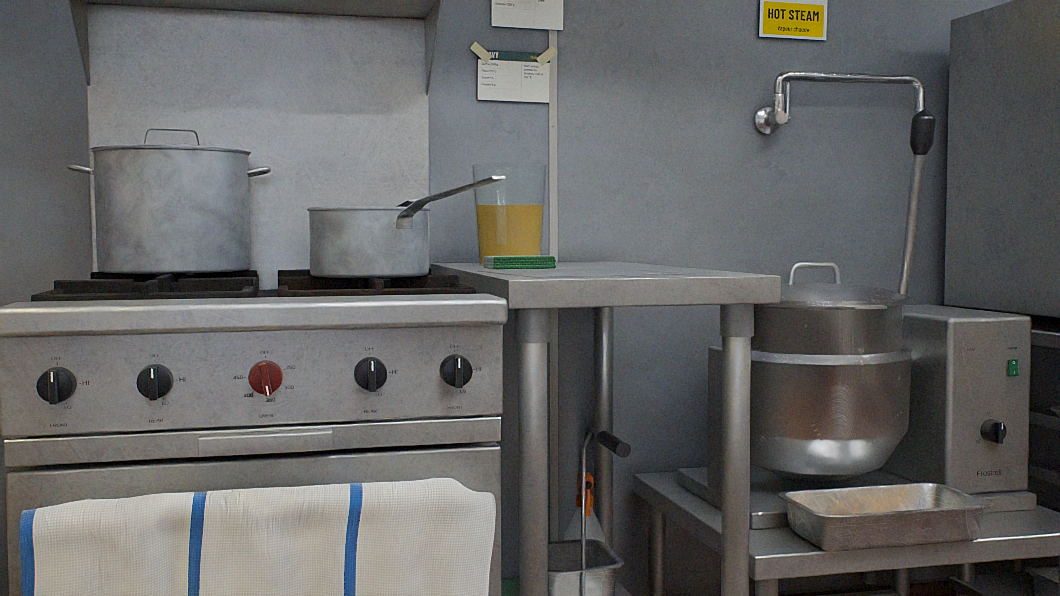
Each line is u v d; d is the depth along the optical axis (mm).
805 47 2363
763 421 1922
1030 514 1957
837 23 2377
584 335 2282
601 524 2226
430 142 2181
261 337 1334
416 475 1394
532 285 1448
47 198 2018
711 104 2319
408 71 2030
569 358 2277
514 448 2261
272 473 1351
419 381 1384
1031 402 2553
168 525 1264
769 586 1737
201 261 1712
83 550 1234
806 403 1878
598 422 2215
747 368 1565
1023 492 1997
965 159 2315
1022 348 1983
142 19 1915
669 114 2298
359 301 1330
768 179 2361
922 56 2431
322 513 1302
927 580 2519
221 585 1276
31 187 2011
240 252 1779
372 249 1502
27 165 2007
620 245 2289
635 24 2268
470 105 2196
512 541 2272
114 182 1693
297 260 2003
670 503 2069
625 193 2285
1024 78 2131
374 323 1331
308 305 1312
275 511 1286
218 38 1947
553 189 2245
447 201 2196
